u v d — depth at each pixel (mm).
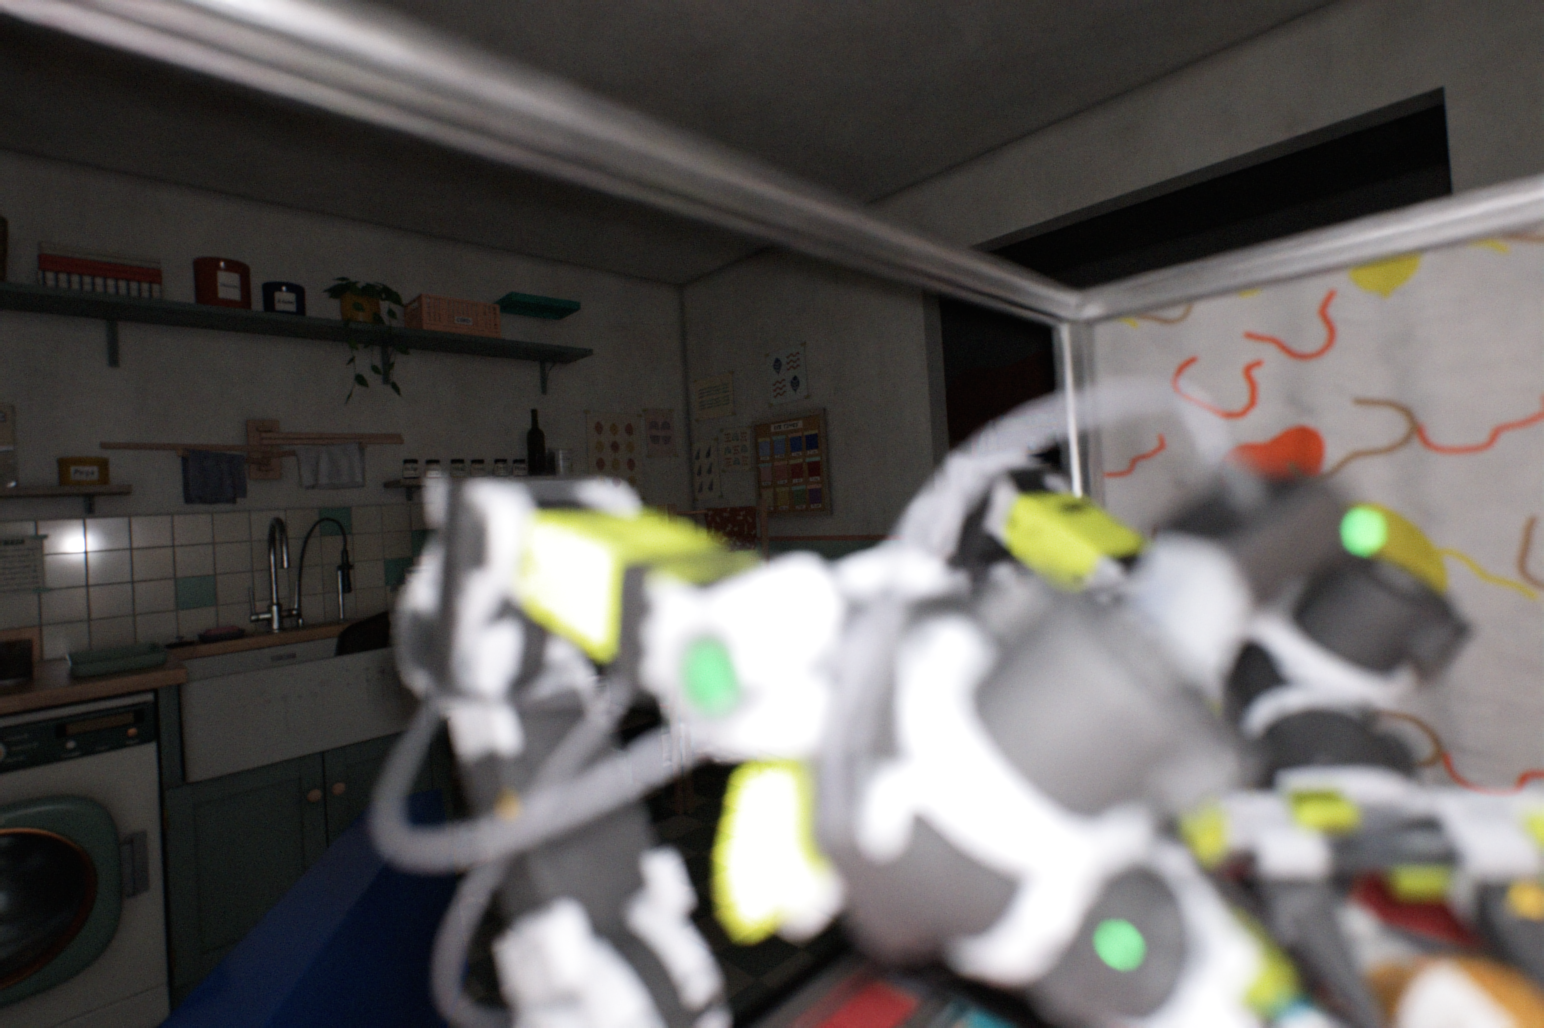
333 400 2668
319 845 2052
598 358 3450
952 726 194
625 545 298
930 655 272
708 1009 325
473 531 325
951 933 215
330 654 2472
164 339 2343
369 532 2718
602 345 3470
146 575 2273
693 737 187
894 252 647
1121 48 1969
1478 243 722
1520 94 1605
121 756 1788
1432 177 4348
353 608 2666
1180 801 182
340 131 2134
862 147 2433
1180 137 2094
